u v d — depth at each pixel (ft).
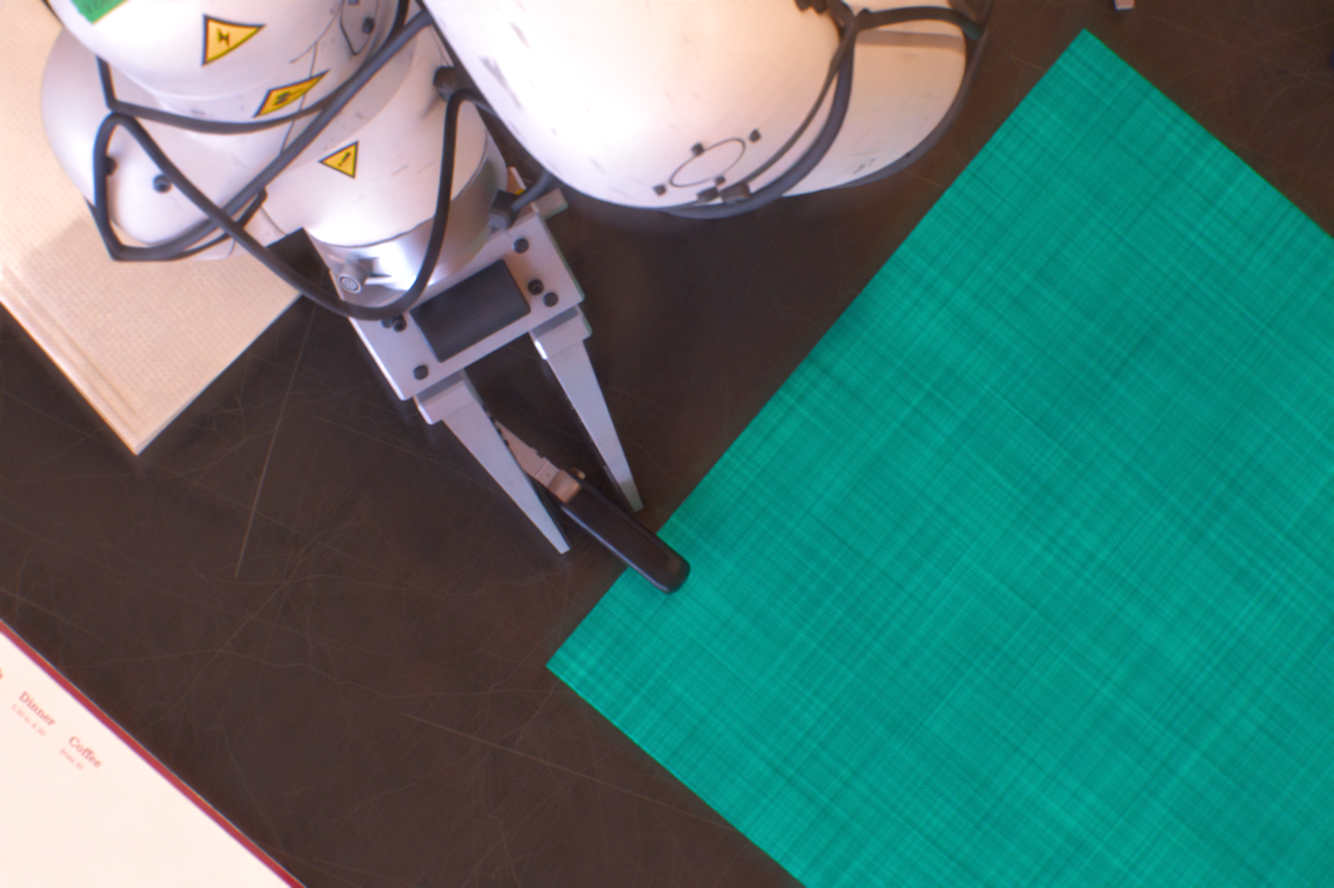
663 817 3.358
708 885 3.349
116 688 3.376
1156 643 3.371
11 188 3.423
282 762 3.366
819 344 3.409
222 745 3.369
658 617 3.377
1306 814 3.349
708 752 3.361
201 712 3.373
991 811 3.352
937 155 3.435
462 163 2.801
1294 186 3.429
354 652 3.379
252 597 3.386
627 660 3.372
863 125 2.257
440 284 2.947
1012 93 3.442
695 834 3.355
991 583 3.379
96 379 3.393
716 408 3.406
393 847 3.356
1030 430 3.397
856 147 2.307
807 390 3.403
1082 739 3.360
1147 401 3.400
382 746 3.368
